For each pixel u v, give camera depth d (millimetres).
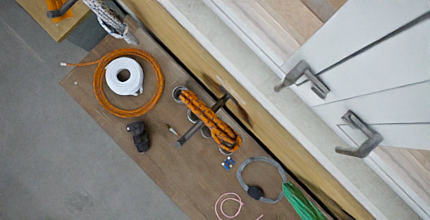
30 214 2455
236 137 1047
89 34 2098
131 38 1179
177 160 1736
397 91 380
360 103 493
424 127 402
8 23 2510
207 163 1735
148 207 2459
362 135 609
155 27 1121
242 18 644
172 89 1750
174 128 1742
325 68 501
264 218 1725
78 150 2474
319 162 764
